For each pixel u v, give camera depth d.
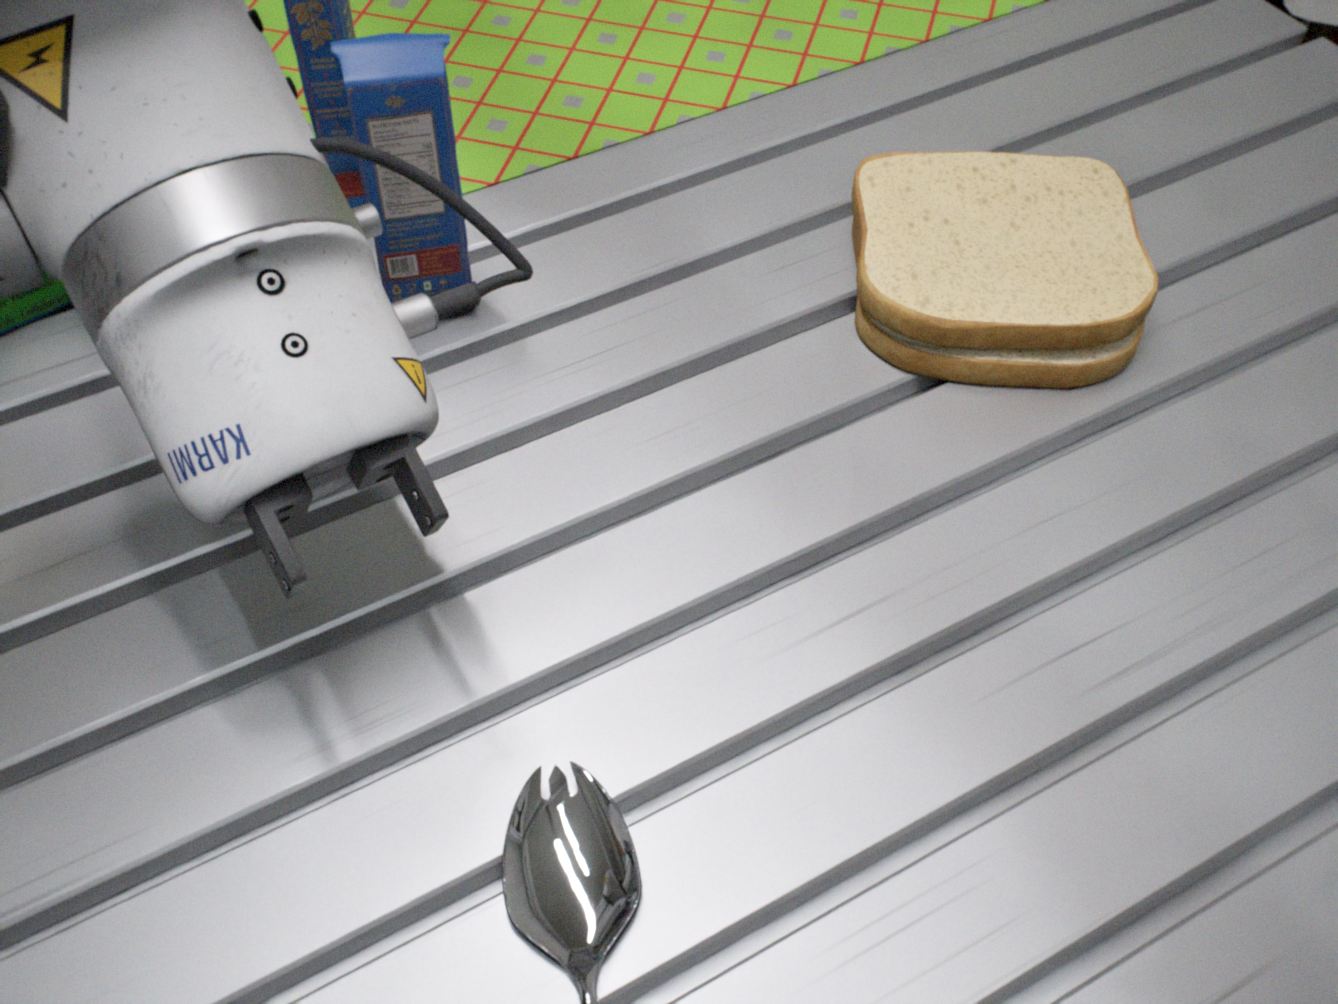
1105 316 0.481
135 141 0.328
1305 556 0.450
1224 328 0.521
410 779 0.394
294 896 0.371
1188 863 0.380
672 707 0.410
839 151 0.592
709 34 0.649
